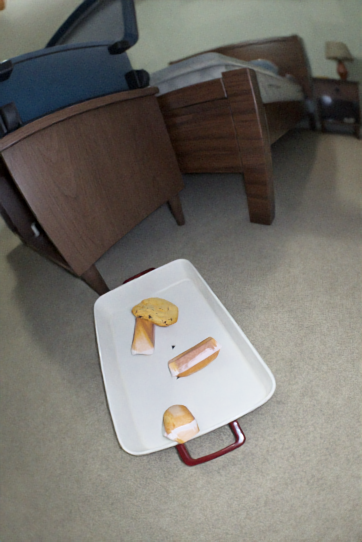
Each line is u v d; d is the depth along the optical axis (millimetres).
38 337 521
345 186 671
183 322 435
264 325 385
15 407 353
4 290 818
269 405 274
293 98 1000
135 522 153
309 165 894
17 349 505
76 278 682
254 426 257
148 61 1953
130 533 133
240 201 757
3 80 167
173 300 487
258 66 857
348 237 475
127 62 350
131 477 226
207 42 1440
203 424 276
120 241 775
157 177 551
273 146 1276
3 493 150
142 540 121
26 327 569
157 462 244
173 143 576
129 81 373
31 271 850
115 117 390
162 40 1594
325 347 309
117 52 302
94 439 288
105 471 236
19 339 535
